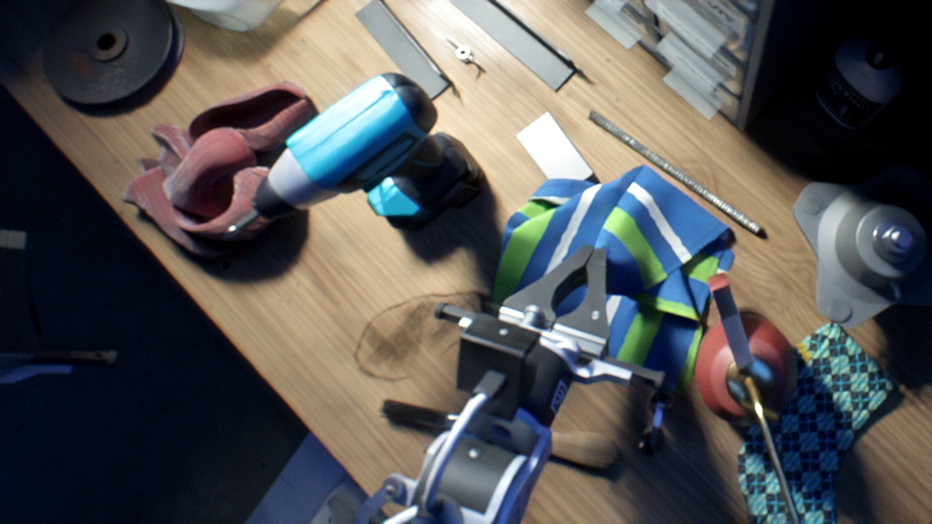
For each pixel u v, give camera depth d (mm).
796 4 365
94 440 1405
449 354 611
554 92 670
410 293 624
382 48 679
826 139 657
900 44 845
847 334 600
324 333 616
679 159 653
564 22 688
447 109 666
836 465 582
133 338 1454
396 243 635
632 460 588
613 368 476
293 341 614
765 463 583
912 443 590
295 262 631
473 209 642
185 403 1421
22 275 459
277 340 614
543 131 647
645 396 601
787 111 664
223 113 640
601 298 514
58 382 1433
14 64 680
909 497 580
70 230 1511
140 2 680
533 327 478
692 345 604
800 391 590
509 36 681
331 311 620
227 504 1374
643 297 606
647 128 661
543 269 619
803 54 565
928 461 587
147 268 1489
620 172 650
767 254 631
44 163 1548
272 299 623
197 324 1460
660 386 472
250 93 631
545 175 637
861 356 592
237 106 645
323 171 449
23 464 1395
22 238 465
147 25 675
